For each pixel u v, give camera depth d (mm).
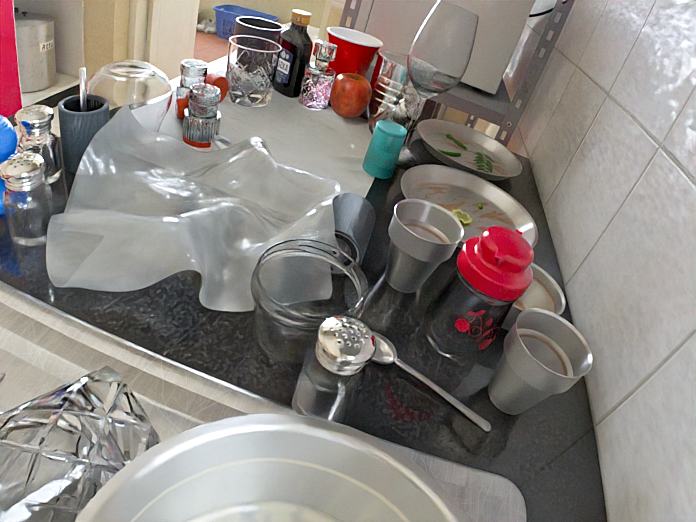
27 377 254
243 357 316
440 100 893
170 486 180
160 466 164
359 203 422
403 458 194
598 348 392
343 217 396
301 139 605
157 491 173
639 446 285
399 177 602
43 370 262
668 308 310
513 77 1221
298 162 556
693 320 277
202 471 191
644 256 365
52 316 286
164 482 174
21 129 355
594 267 452
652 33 448
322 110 714
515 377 311
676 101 372
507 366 319
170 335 311
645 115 429
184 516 211
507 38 861
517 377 310
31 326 276
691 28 364
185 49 2681
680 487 230
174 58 2601
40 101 2016
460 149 752
